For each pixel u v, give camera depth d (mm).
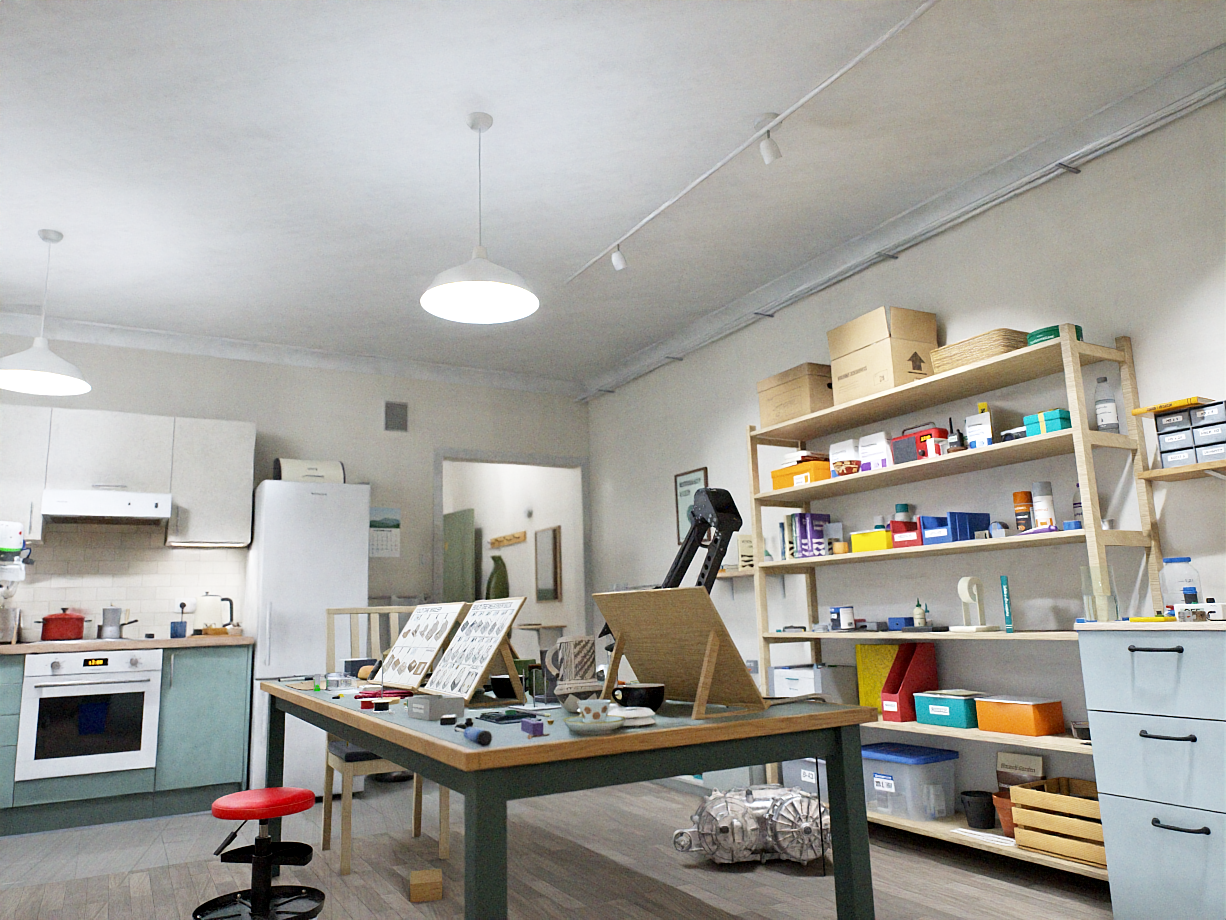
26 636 4725
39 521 4573
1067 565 3269
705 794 4565
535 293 4829
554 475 7199
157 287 4581
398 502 5881
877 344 3714
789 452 4680
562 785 1628
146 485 4850
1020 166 3504
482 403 6316
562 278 4626
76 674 4329
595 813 4285
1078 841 2830
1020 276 3526
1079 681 3200
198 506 4963
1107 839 2502
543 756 1567
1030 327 3472
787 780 4053
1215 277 2889
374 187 3597
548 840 3795
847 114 3170
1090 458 2865
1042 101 3125
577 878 3233
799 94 3037
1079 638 2612
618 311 5156
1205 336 2904
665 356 5566
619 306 5073
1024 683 3391
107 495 4617
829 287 4491
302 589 4852
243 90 2919
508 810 4411
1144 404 3064
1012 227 3572
